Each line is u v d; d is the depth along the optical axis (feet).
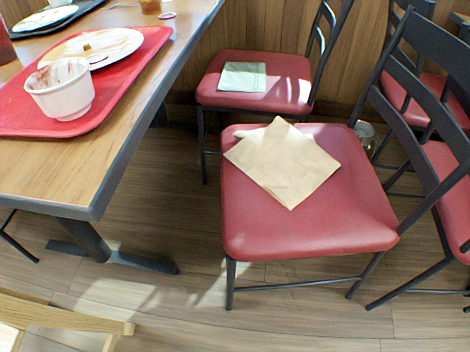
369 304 2.816
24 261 3.240
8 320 1.103
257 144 2.239
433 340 2.569
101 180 0.973
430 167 1.497
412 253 3.295
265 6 3.726
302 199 1.935
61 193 0.935
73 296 2.979
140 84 1.411
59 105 1.086
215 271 3.227
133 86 1.400
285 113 2.881
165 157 4.463
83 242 2.665
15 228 3.571
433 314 2.761
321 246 1.739
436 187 1.411
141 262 3.142
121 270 3.219
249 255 1.735
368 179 2.074
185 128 4.723
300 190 1.971
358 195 1.965
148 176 4.201
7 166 1.034
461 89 1.669
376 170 4.254
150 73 1.489
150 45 1.743
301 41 4.082
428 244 3.367
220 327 2.807
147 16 2.242
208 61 4.605
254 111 2.967
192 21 2.081
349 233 1.776
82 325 1.779
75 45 1.730
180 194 3.972
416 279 2.144
